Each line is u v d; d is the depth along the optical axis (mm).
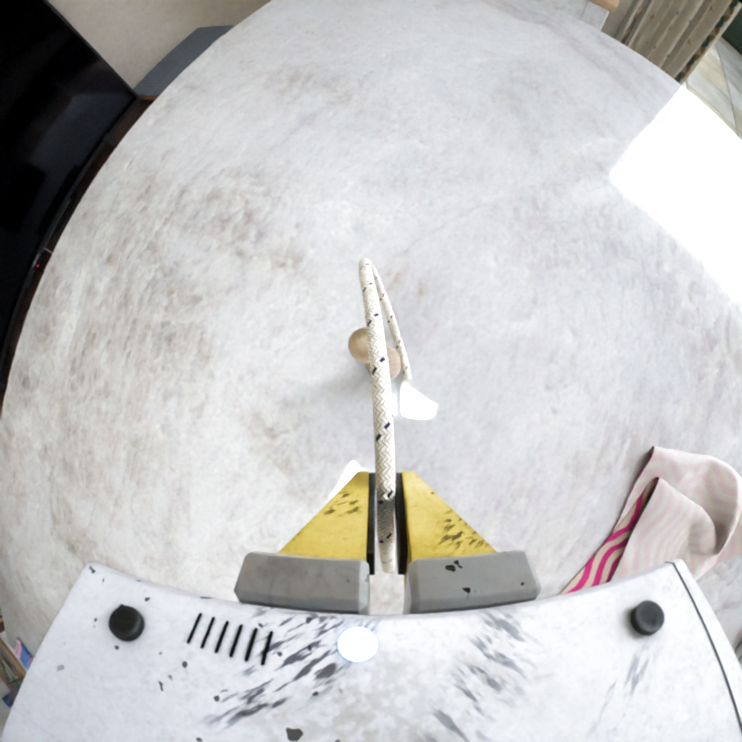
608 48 210
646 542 183
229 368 230
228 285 233
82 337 248
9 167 317
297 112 236
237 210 236
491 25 224
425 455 214
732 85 822
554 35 217
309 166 232
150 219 245
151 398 236
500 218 216
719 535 164
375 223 224
